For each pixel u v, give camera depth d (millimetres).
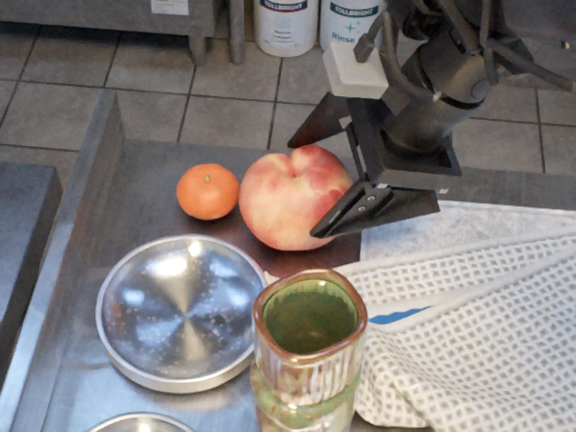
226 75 2110
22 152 1951
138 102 2050
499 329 708
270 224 710
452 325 709
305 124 725
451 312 716
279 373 532
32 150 1955
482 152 1973
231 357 686
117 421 621
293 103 2056
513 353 694
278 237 717
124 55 2146
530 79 2076
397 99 623
